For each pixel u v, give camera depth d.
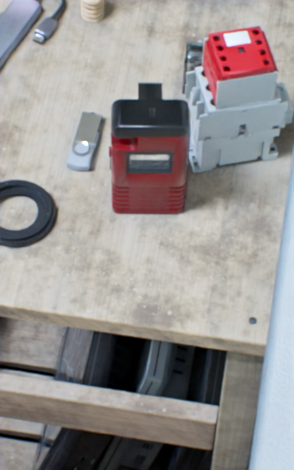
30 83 1.160
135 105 1.002
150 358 1.456
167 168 1.037
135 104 1.003
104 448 1.596
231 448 1.208
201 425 1.192
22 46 1.182
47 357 1.798
